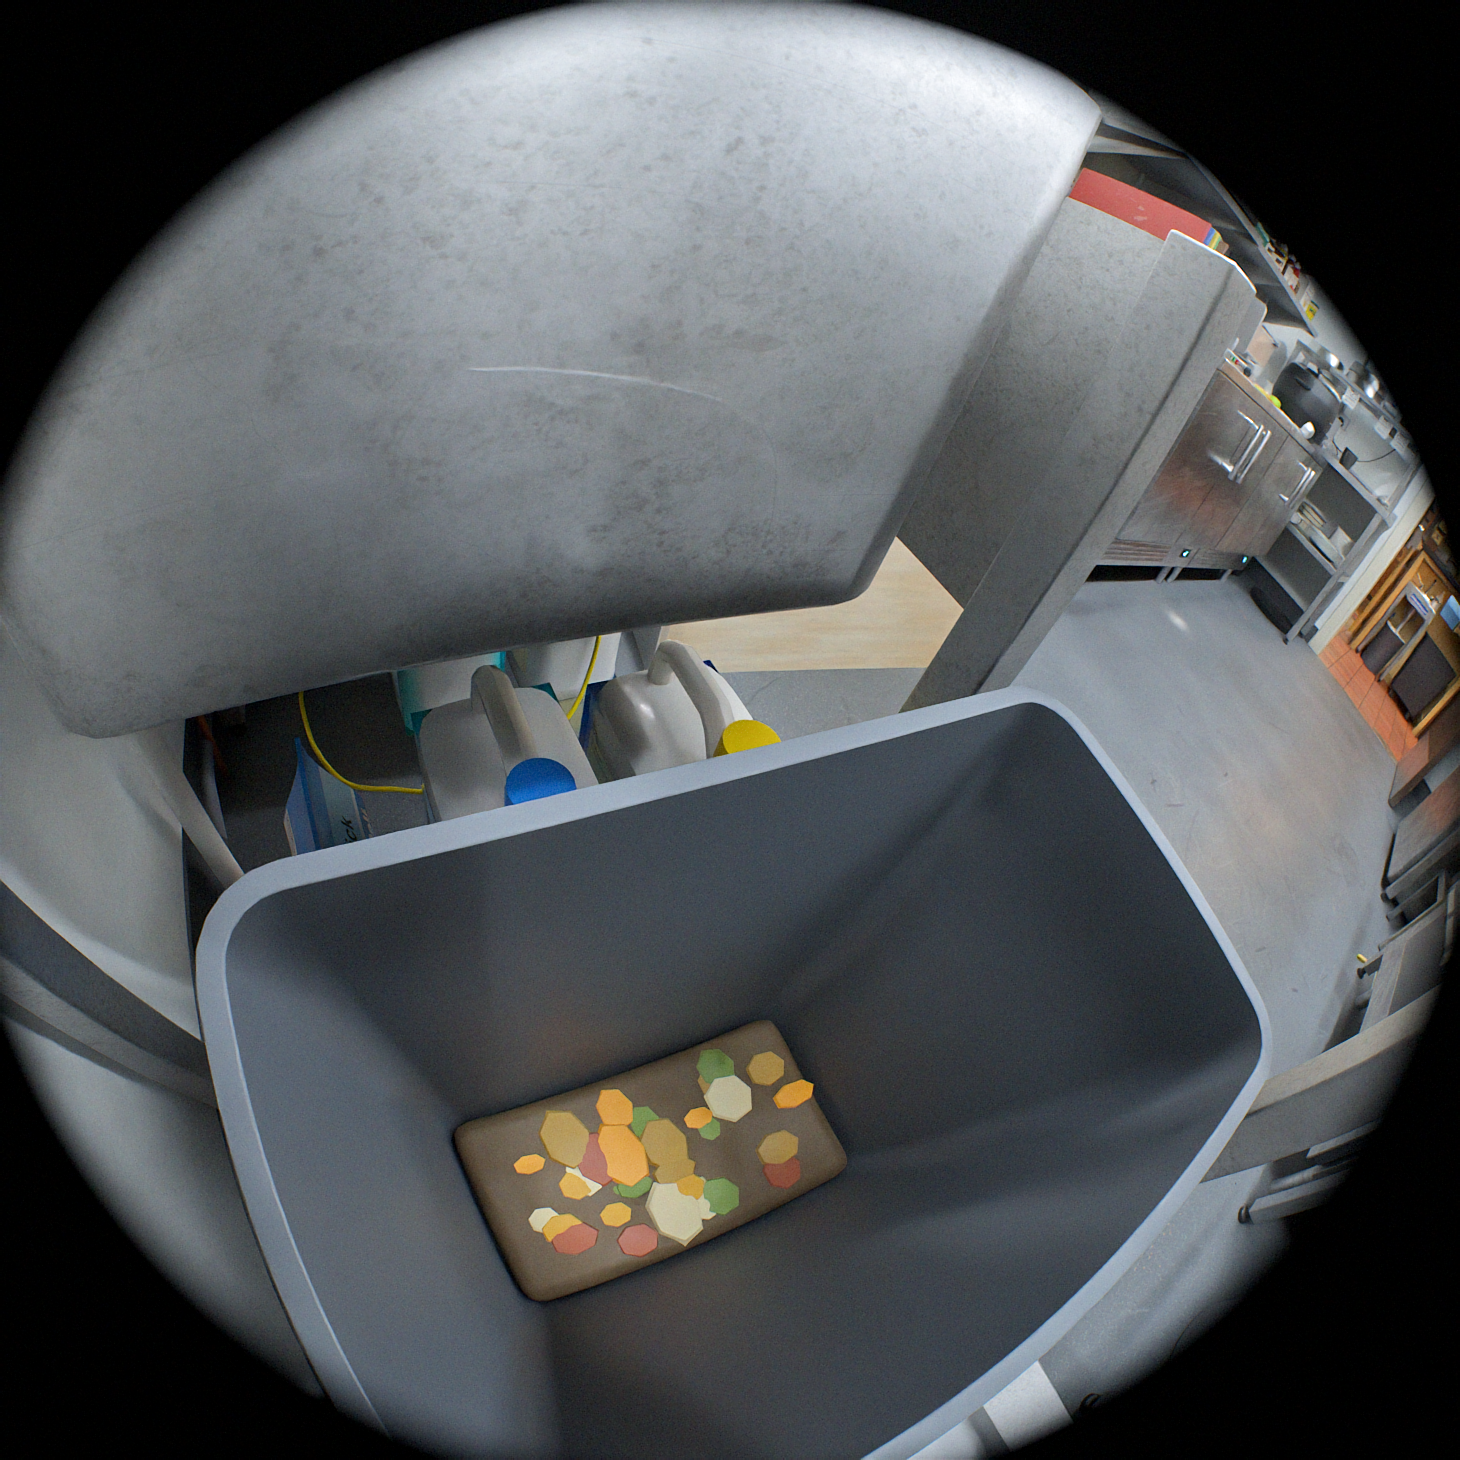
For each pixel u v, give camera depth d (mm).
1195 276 178
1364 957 1200
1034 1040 400
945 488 413
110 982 258
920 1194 404
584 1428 181
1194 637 1972
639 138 124
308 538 183
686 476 238
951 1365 149
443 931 255
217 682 204
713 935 408
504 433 190
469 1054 400
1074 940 365
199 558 164
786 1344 230
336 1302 121
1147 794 1309
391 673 760
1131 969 328
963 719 325
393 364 153
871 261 184
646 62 102
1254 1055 239
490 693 467
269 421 145
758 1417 161
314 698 928
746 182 146
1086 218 245
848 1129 622
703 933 396
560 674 798
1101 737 1386
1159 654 1769
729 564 288
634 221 147
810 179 150
